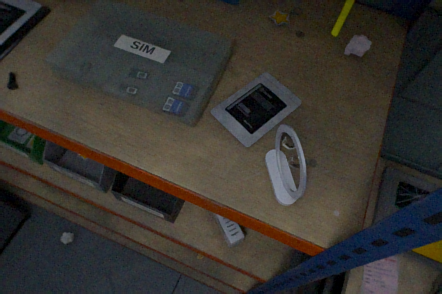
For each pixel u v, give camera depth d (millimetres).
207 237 702
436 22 530
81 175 742
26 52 448
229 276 1004
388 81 469
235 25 501
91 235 1472
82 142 391
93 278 1391
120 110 416
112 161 395
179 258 1018
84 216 1058
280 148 406
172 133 406
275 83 448
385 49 499
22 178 1101
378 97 455
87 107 414
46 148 695
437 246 752
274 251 698
